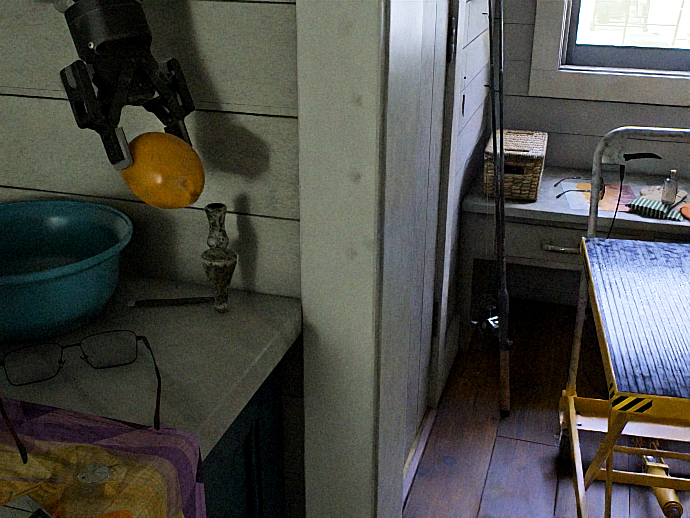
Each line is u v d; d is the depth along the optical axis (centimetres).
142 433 71.1
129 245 101.9
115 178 98.8
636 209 240.0
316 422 101.0
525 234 249.1
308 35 82.7
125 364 82.1
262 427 97.6
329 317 94.6
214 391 77.7
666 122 269.2
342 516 105.4
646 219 235.7
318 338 96.2
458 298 264.0
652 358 140.6
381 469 105.0
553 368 260.9
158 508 64.7
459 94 210.0
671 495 180.9
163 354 84.3
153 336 87.9
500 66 215.7
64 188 101.7
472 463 215.0
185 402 75.9
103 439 70.3
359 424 99.1
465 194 257.7
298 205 92.7
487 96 280.5
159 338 87.5
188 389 78.0
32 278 79.8
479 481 208.1
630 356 141.0
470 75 237.2
